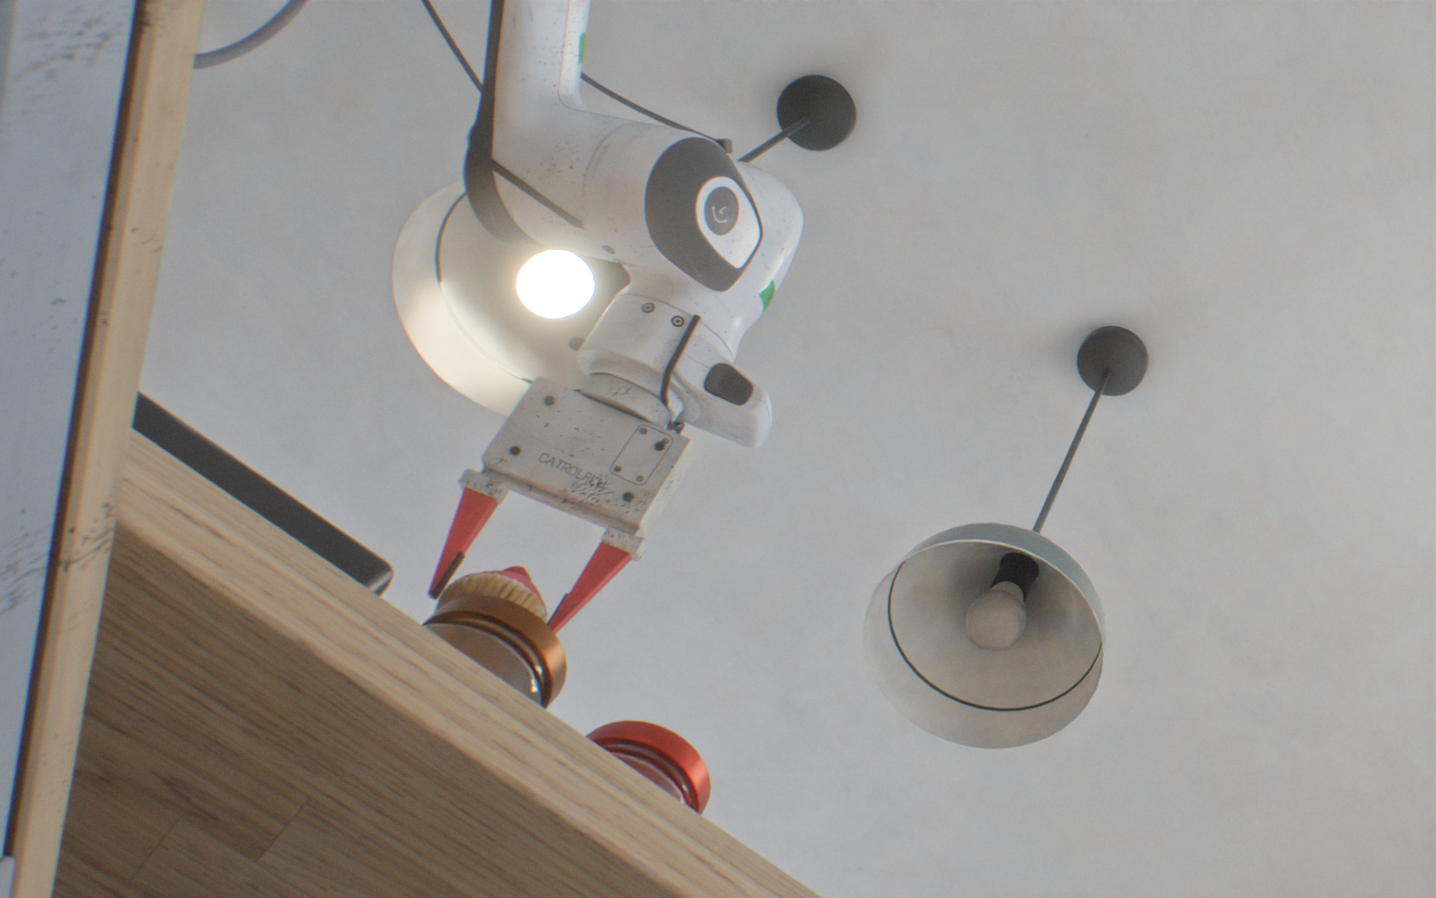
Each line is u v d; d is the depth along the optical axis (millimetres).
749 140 2160
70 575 368
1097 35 2110
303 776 592
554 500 1032
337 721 583
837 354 2276
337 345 2267
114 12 310
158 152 337
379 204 2191
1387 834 2592
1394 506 2371
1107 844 2597
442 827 601
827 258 2223
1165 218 2204
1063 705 1626
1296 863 2613
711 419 1101
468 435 2320
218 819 599
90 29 306
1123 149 2167
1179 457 2339
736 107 2143
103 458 362
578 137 1034
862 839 2591
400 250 1410
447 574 993
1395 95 2142
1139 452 2336
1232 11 2099
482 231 1480
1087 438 2327
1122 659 2467
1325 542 2393
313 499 2358
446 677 604
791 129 2035
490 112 1040
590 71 2124
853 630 2445
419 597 2420
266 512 652
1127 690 2488
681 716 2501
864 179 2181
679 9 2095
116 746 587
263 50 2112
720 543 2388
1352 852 2605
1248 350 2277
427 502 2360
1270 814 2576
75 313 335
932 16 2100
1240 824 2583
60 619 372
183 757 589
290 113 2143
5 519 340
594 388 1054
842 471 2345
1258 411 2313
